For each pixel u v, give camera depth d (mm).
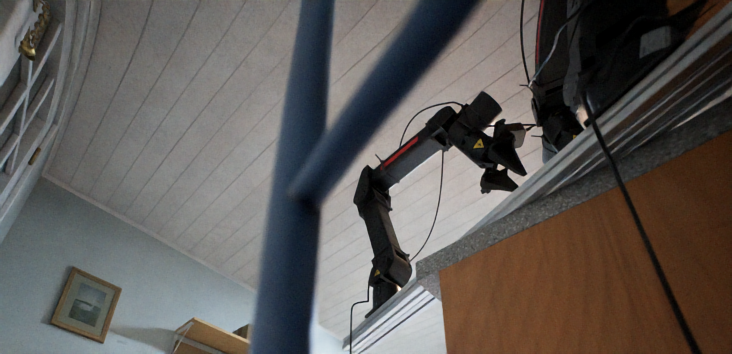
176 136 1932
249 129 1895
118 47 1578
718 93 409
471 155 805
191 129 1898
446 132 860
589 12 502
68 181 2180
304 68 213
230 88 1713
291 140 185
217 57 1593
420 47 112
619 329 392
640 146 442
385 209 996
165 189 2233
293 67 220
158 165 2088
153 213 2399
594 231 446
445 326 550
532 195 514
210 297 2746
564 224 476
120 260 2346
